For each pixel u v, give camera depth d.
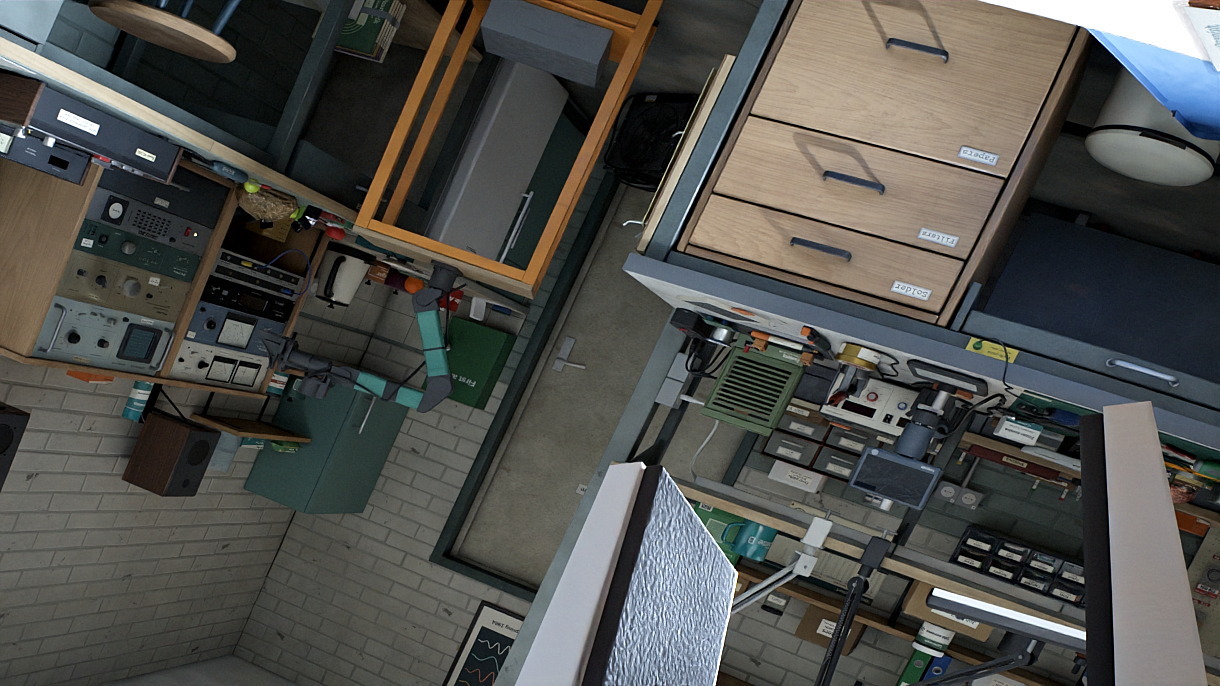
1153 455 0.092
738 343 2.448
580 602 0.109
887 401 2.408
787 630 4.297
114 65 2.950
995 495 4.063
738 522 2.537
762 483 4.325
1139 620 0.082
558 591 0.111
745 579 4.136
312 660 4.955
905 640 4.163
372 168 3.749
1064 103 2.062
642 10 3.040
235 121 2.883
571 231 4.571
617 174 3.816
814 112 1.947
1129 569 0.086
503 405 4.651
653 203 2.092
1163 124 1.860
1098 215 3.471
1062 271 2.447
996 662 2.120
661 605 0.115
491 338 4.561
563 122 4.165
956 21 1.871
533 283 2.877
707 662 0.122
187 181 2.987
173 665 4.687
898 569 2.383
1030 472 3.666
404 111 2.832
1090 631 0.085
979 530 3.916
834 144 1.937
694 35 3.102
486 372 4.568
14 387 3.216
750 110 1.985
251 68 3.469
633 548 0.112
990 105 1.855
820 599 4.071
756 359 2.444
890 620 4.105
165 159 2.478
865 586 2.424
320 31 2.754
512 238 4.066
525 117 3.826
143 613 4.315
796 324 1.988
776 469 4.096
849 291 1.945
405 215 3.417
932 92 1.885
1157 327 2.386
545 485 4.696
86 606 3.982
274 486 4.465
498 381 4.676
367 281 4.306
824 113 1.942
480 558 4.790
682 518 0.122
